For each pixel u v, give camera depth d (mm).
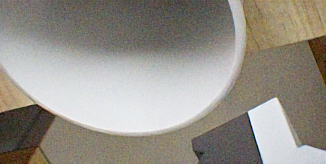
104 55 258
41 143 494
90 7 268
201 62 242
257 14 326
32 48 242
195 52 250
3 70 232
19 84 234
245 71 854
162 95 242
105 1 273
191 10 272
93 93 245
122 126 236
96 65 254
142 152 609
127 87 248
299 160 97
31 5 245
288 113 960
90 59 255
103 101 244
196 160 694
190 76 241
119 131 234
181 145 673
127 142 591
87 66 252
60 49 250
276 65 957
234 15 199
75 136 530
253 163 103
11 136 513
